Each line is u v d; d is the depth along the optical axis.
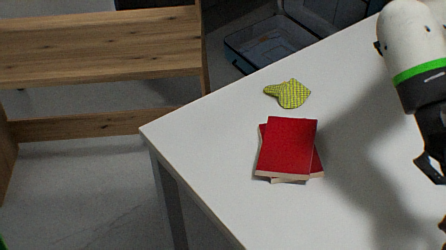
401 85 1.125
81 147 2.832
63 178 2.699
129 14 2.394
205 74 2.349
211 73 3.162
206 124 1.555
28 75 2.154
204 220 2.477
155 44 2.239
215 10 3.354
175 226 1.763
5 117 2.720
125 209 2.548
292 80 1.622
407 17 1.114
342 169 1.414
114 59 2.189
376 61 1.690
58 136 2.798
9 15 3.684
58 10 3.692
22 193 2.653
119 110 3.001
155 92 3.082
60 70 2.163
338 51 1.735
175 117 1.582
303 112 1.562
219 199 1.374
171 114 1.591
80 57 2.211
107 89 3.125
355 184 1.379
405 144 1.458
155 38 2.266
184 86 3.101
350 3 3.030
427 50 1.101
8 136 2.736
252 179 1.410
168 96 3.053
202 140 1.514
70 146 2.842
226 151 1.481
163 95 3.061
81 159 2.776
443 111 1.060
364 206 1.333
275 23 3.323
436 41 1.110
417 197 1.341
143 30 2.309
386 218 1.306
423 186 1.362
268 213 1.336
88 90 3.129
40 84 2.215
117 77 2.206
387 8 1.134
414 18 1.112
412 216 1.306
